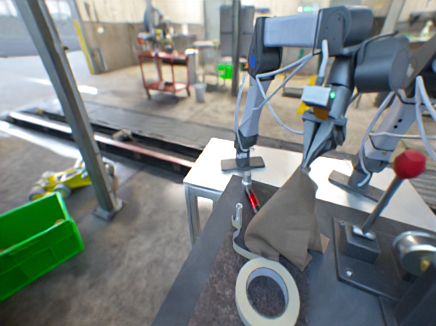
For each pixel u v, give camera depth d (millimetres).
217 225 505
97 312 1210
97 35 6220
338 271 400
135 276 1372
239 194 595
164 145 2732
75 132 1463
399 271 396
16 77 5768
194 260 431
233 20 4088
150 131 3150
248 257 432
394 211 654
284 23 470
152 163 2389
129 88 5123
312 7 5549
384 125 569
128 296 1275
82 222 1737
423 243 312
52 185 1940
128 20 7135
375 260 400
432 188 2125
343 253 424
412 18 5088
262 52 552
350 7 342
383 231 493
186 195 804
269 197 584
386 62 311
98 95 4631
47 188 1937
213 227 500
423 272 301
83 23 5723
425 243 311
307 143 368
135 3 7296
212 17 7021
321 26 383
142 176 2244
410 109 496
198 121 3459
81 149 1531
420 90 413
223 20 4210
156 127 3298
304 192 376
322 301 370
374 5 7900
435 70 410
